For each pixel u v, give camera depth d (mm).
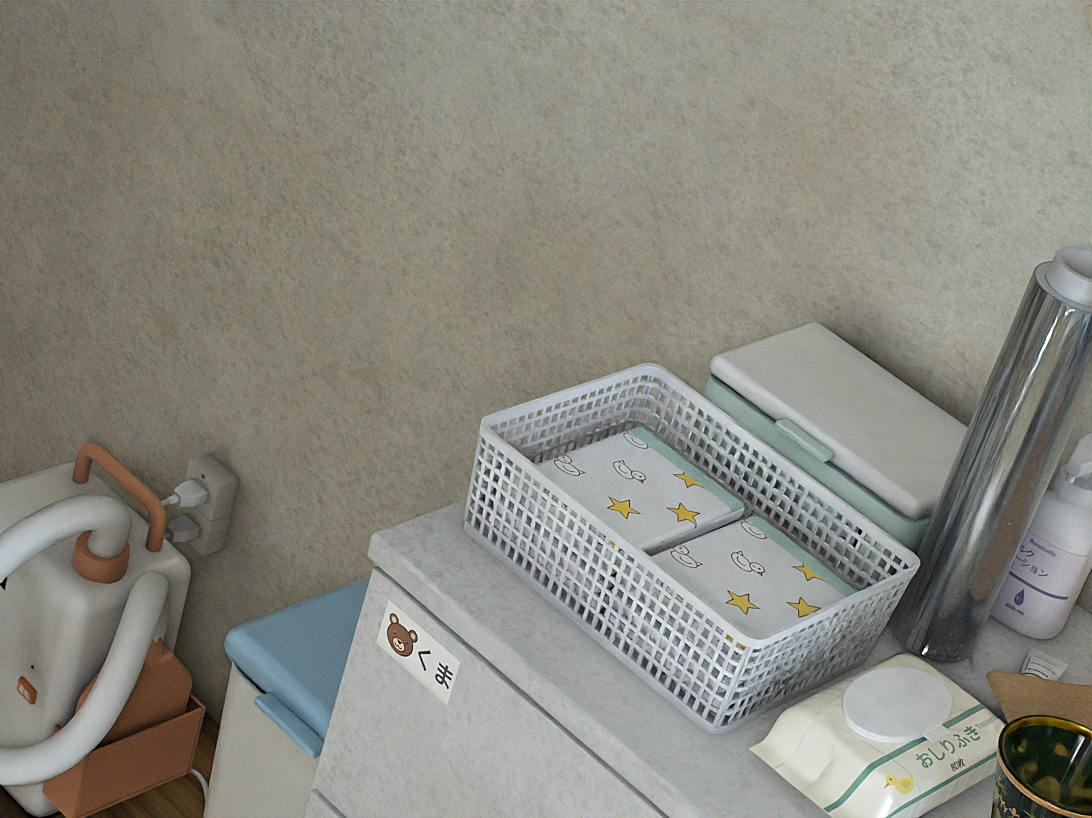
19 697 2514
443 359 2383
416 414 2428
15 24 2731
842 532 1885
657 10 2103
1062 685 1821
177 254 2627
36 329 2836
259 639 2215
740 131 2072
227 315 2593
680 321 2166
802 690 1758
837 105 1998
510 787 1761
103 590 2436
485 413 2361
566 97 2197
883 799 1631
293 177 2472
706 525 1819
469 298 2340
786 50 2020
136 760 2523
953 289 1962
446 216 2335
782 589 1769
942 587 1798
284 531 2611
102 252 2717
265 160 2495
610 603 1734
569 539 1767
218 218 2566
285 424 2569
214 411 2645
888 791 1631
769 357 1960
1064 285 1679
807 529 1834
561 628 1757
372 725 1851
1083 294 1674
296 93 2440
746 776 1674
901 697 1698
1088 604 1943
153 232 2646
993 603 1817
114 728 2485
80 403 2810
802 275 2063
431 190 2341
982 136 1911
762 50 2037
